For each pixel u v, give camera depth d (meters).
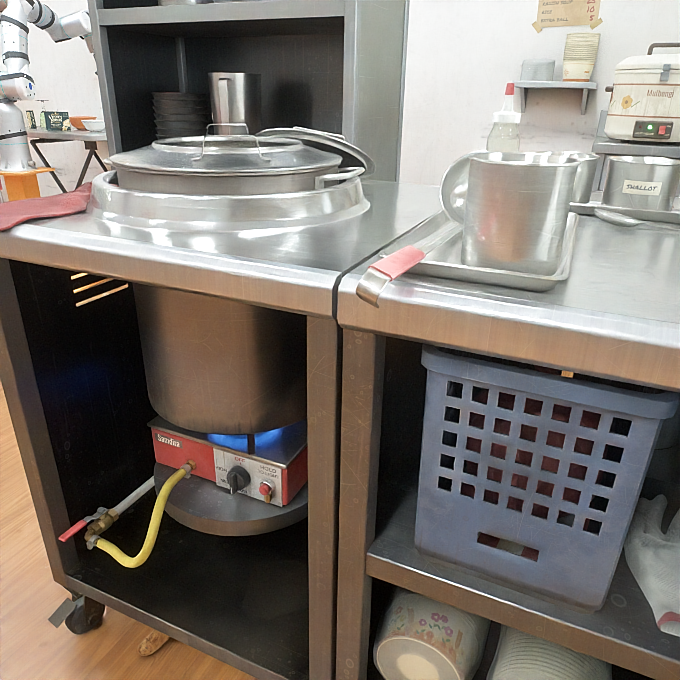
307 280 0.532
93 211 0.749
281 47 1.456
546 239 0.486
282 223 0.700
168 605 0.922
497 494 0.656
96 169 3.468
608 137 2.227
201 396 0.831
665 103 1.824
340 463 0.614
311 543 0.679
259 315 0.785
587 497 0.525
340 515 0.642
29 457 0.880
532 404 0.633
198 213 0.677
